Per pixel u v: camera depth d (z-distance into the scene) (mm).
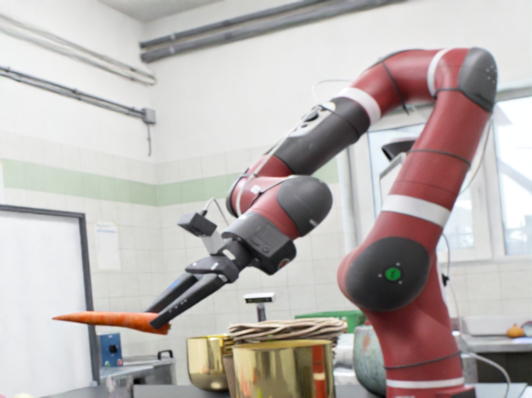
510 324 3547
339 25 4110
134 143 4538
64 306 2525
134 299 4399
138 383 3117
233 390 1762
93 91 4220
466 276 3832
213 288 1078
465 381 2652
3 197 3530
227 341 2141
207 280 1080
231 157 4455
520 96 3856
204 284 1077
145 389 2406
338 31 4114
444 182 1226
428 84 1290
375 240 1258
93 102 4175
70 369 2530
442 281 1444
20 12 3742
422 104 4088
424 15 3887
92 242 4097
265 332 1899
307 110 4218
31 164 3720
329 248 4182
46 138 3840
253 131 4384
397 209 1244
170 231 4678
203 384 2165
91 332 2601
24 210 2338
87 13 4229
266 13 4241
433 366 1398
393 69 1340
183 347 4663
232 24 4363
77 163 4038
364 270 1261
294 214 1131
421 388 1402
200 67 4539
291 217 1130
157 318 1076
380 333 1470
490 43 3737
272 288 4358
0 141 3545
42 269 2433
